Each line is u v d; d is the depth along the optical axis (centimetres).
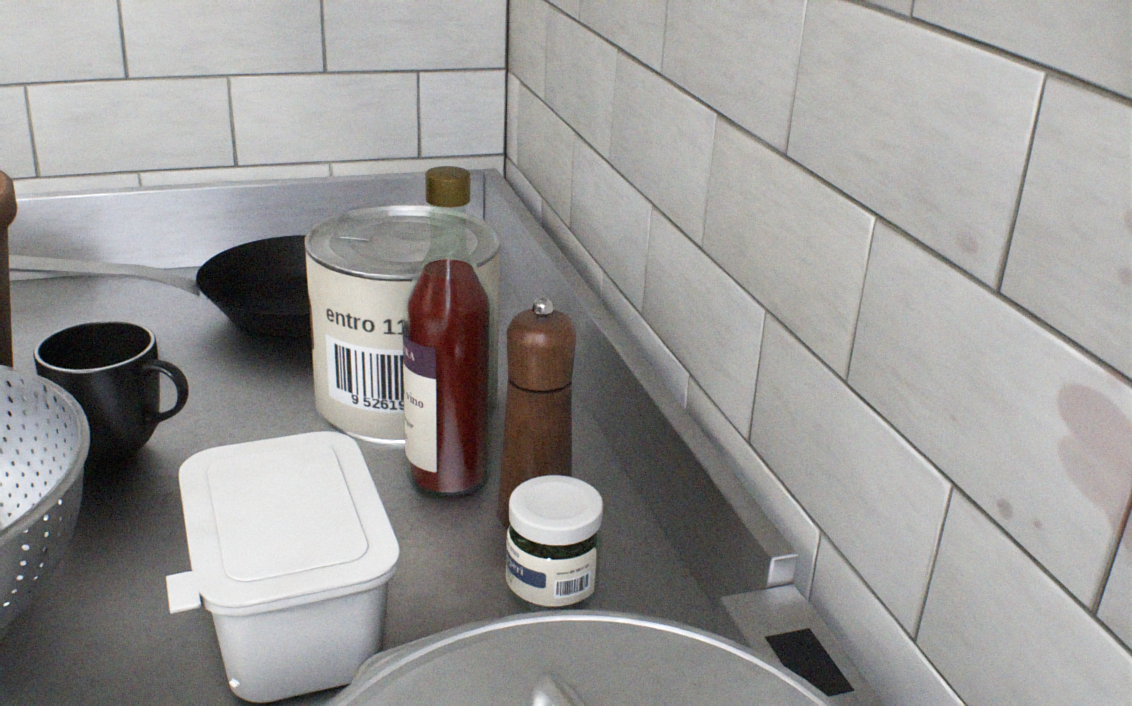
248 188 119.3
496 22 122.9
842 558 64.3
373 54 120.4
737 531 69.6
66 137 114.3
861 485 61.3
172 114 116.7
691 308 81.5
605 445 92.5
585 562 71.9
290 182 120.6
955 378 52.2
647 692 45.3
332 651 64.6
